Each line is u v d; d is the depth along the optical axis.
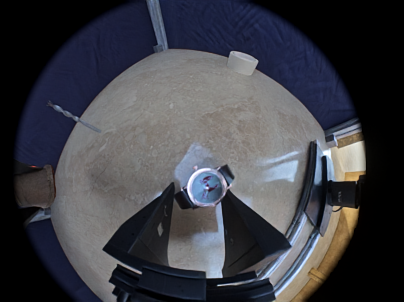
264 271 0.070
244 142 0.126
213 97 0.146
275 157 0.118
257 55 0.125
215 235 0.105
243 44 0.115
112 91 0.186
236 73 0.163
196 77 0.162
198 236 0.107
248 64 0.127
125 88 0.179
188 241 0.106
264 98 0.142
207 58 0.187
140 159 0.132
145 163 0.130
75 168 0.145
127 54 0.165
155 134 0.138
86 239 0.109
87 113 0.183
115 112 0.160
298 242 0.079
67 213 0.124
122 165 0.133
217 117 0.137
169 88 0.159
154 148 0.134
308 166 0.107
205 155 0.126
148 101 0.155
